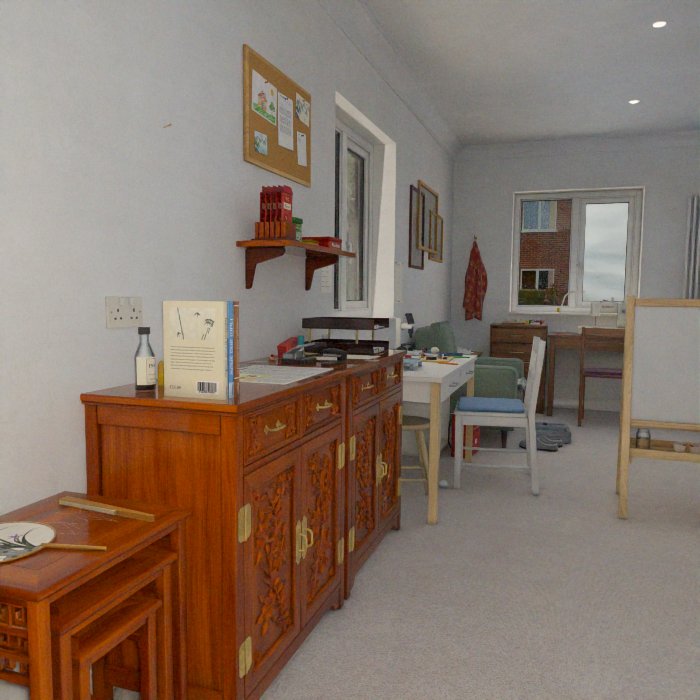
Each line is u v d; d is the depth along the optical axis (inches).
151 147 72.77
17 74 55.02
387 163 172.92
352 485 90.26
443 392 121.68
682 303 124.10
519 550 108.39
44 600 40.89
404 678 71.80
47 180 58.60
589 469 159.94
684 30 139.23
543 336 232.92
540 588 94.32
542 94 184.09
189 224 80.58
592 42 146.25
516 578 97.59
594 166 238.01
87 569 44.07
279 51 102.83
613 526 120.20
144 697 52.92
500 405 143.73
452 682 71.15
